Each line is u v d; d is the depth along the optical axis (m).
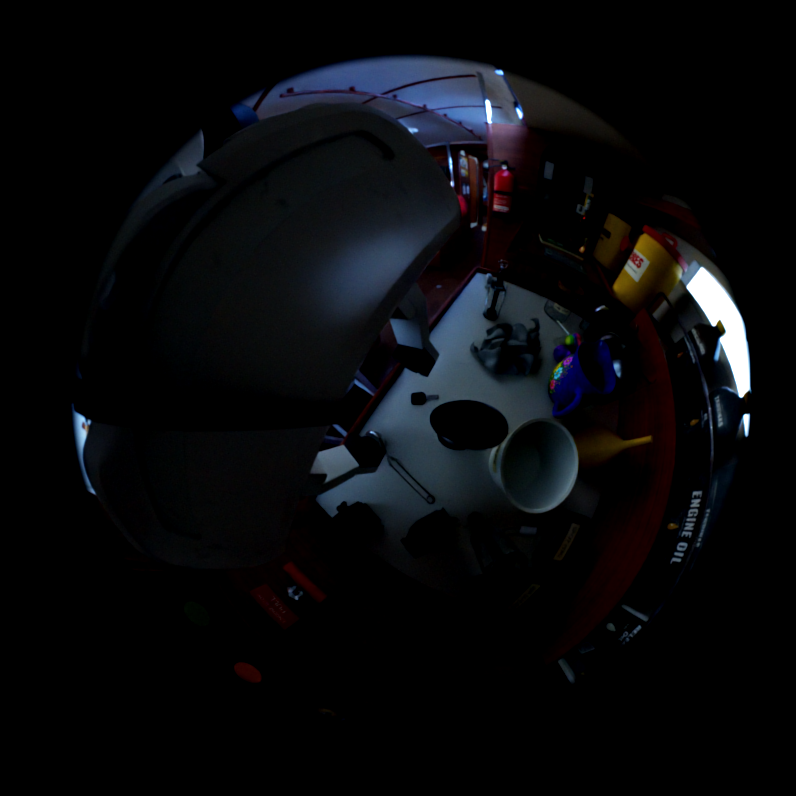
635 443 0.090
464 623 0.090
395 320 0.073
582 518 0.133
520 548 0.167
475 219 2.674
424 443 0.279
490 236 0.711
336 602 0.089
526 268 0.348
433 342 0.358
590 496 0.163
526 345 0.260
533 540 0.167
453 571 0.174
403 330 0.074
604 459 0.143
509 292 0.389
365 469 0.075
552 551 0.127
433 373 0.328
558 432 0.172
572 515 0.144
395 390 0.329
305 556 0.143
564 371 0.197
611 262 0.231
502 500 0.215
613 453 0.130
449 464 0.257
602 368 0.162
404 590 0.162
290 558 0.121
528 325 0.334
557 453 0.181
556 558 0.116
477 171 1.390
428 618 0.101
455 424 0.206
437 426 0.157
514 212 0.475
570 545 0.118
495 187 0.358
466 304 0.390
